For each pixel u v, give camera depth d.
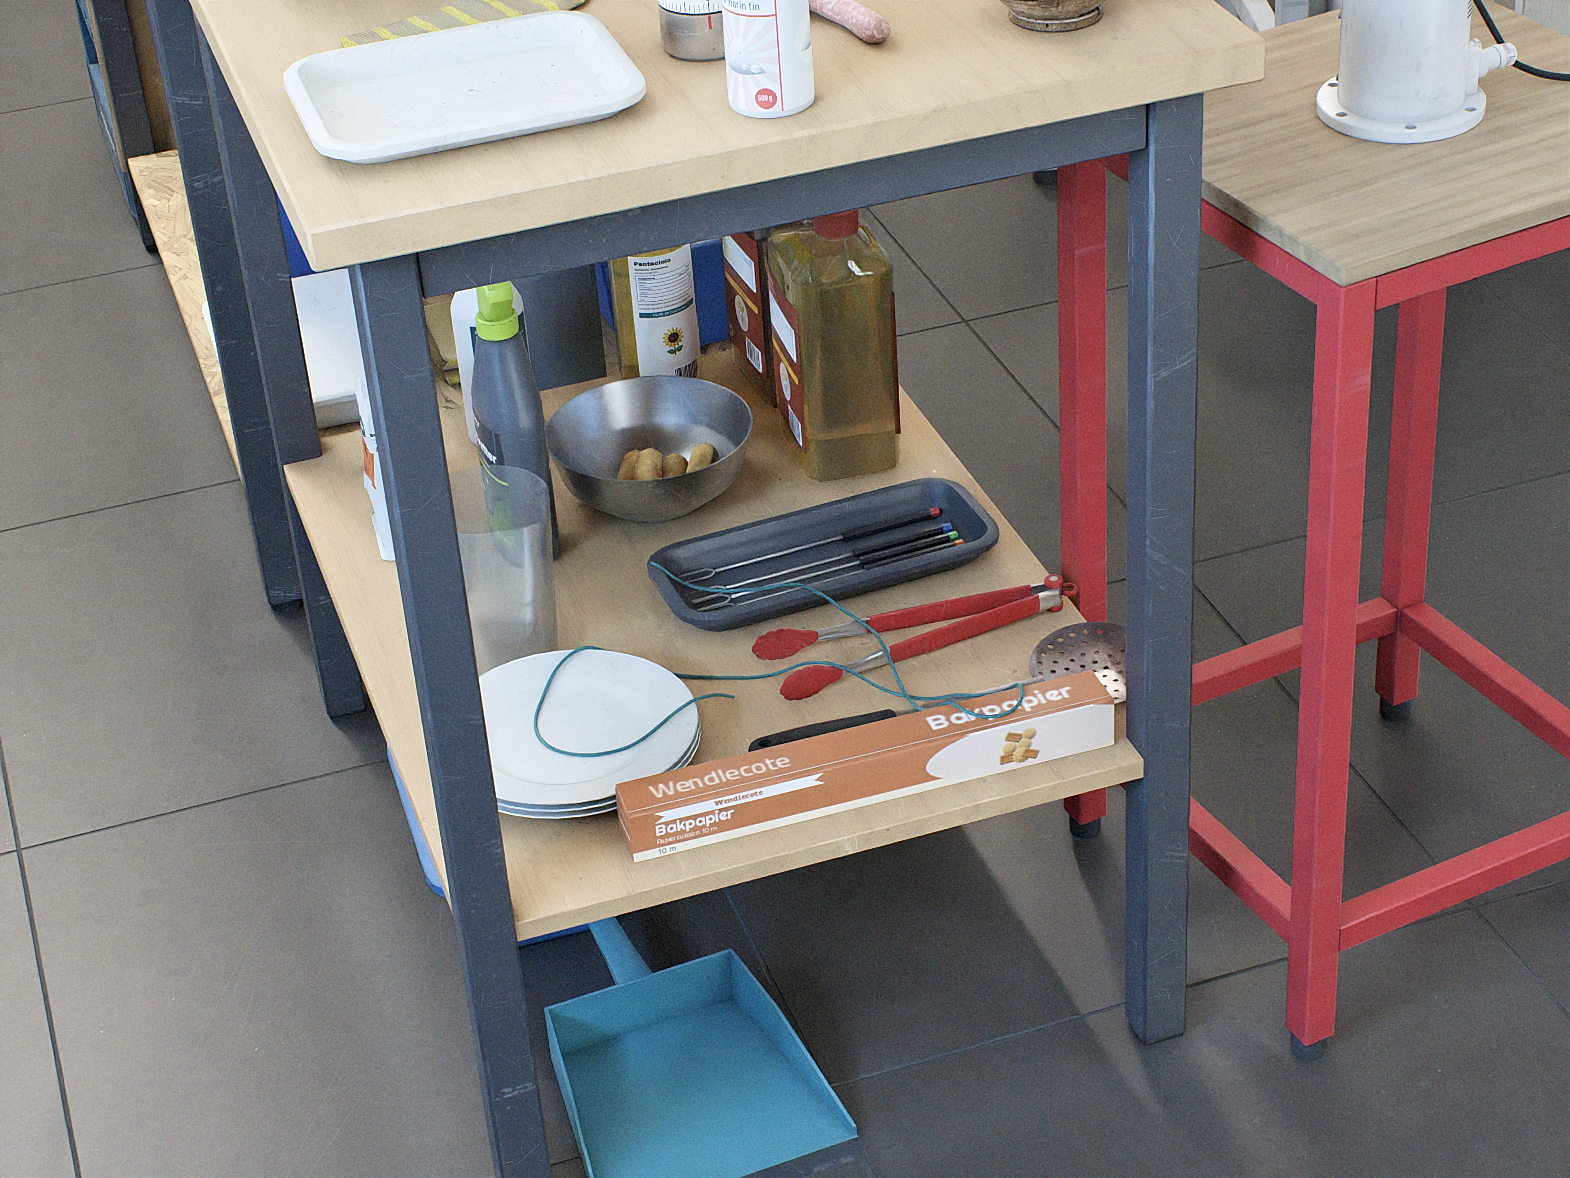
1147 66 1.891
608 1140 2.356
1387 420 3.247
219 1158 2.372
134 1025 2.518
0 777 2.841
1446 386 3.302
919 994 2.485
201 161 2.769
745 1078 2.407
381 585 2.533
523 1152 2.244
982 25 1.961
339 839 2.722
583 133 1.854
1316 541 2.116
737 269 2.725
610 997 2.435
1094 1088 2.375
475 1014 2.161
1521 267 3.533
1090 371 2.379
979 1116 2.356
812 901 2.600
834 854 2.197
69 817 2.778
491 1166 2.344
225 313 2.858
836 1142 2.337
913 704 2.309
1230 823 2.656
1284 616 2.933
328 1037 2.488
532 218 1.803
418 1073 2.442
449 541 1.939
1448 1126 2.313
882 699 2.340
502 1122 2.221
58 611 3.089
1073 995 2.472
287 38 2.021
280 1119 2.406
